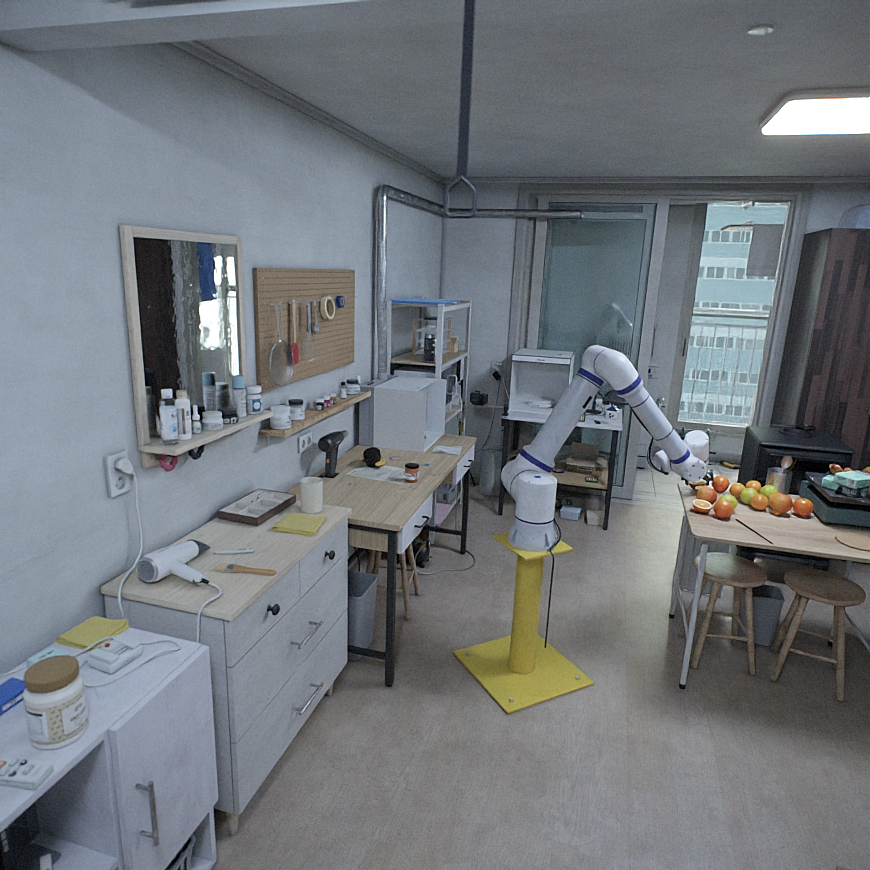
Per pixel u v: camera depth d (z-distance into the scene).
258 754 1.898
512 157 3.597
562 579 3.583
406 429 3.350
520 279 4.637
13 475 1.468
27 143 1.414
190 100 1.913
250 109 2.215
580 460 4.499
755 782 2.187
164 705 1.440
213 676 1.726
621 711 2.517
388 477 2.933
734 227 5.134
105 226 1.651
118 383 1.753
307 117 2.604
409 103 2.495
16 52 1.366
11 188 1.388
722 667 2.827
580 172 4.039
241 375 2.191
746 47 1.757
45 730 1.219
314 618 2.190
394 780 2.137
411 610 3.200
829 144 2.949
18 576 1.510
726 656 2.911
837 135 2.763
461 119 1.006
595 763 2.245
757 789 2.157
